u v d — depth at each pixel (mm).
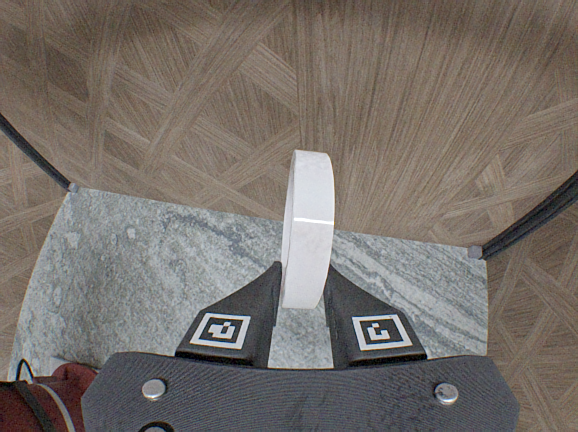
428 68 141
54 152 358
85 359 305
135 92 210
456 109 161
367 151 230
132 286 370
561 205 181
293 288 122
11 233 331
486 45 110
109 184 432
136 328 336
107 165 361
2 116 263
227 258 386
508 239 274
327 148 239
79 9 123
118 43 158
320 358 308
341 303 91
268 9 130
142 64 179
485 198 242
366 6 116
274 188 325
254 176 309
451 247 365
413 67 144
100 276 380
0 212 302
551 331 167
